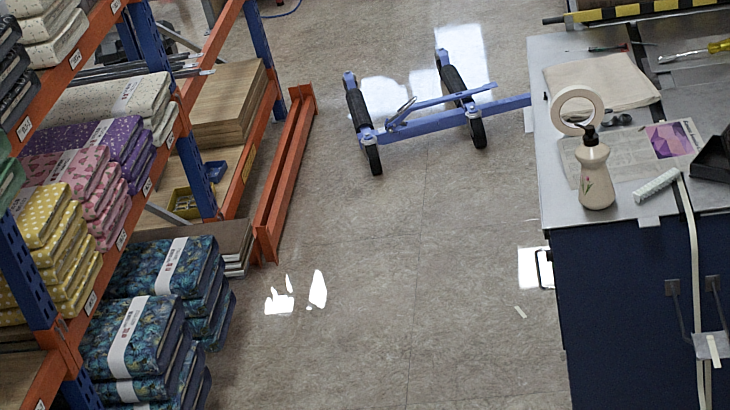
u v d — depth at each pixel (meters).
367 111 4.014
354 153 3.977
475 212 3.472
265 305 3.284
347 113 4.267
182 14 5.677
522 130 3.858
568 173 2.175
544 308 2.989
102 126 2.773
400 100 4.265
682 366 2.211
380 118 4.170
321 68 4.691
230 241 3.109
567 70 2.522
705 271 2.065
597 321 2.163
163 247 2.842
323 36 4.996
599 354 2.213
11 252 2.087
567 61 2.604
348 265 3.371
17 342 2.507
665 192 2.046
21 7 2.271
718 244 2.026
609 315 2.151
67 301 2.278
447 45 4.617
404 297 3.170
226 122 3.774
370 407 2.799
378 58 4.653
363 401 2.824
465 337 2.957
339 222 3.595
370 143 3.751
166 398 2.433
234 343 3.155
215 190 3.550
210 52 3.475
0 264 2.107
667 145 2.185
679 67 2.459
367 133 3.764
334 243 3.494
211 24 5.358
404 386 2.840
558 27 4.538
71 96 2.995
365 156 3.940
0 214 1.795
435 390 2.801
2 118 2.094
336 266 3.380
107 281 2.501
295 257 3.473
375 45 4.779
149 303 2.530
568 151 2.247
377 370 2.918
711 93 2.327
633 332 2.171
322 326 3.135
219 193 3.548
